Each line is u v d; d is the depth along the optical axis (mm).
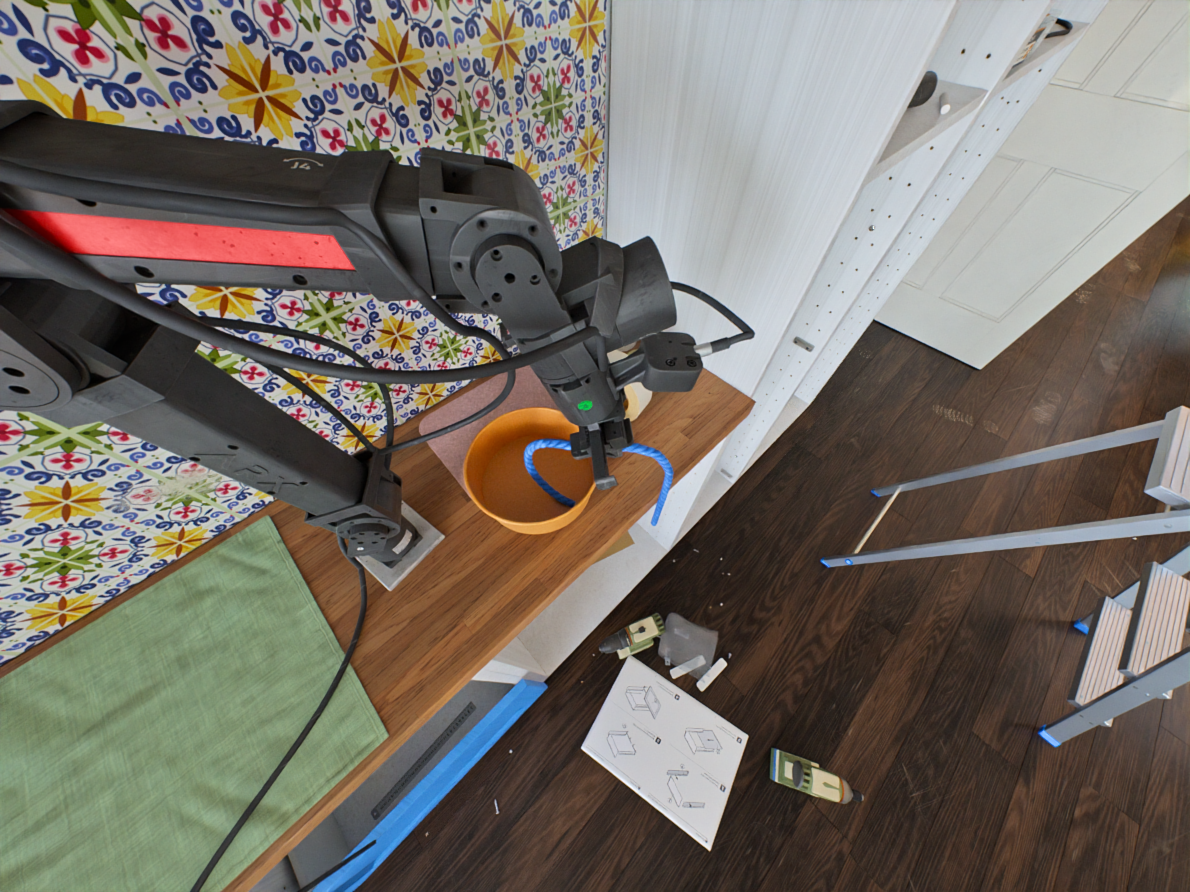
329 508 362
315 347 459
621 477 572
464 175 203
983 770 1108
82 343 192
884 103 339
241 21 283
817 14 336
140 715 410
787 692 1208
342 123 355
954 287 1855
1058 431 1769
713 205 506
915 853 1015
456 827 1036
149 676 430
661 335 316
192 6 266
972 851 1017
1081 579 1405
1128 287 2371
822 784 909
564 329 245
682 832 1033
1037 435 1755
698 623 1315
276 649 445
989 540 946
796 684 1220
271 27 294
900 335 2118
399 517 419
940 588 1384
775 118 402
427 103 389
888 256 1189
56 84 249
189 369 246
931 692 1211
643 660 1254
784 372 1022
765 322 553
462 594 480
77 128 155
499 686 1078
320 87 331
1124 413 1829
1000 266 1700
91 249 160
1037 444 1728
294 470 308
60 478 370
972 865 1003
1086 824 1047
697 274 589
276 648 446
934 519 1529
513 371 312
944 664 1253
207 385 255
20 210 146
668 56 440
